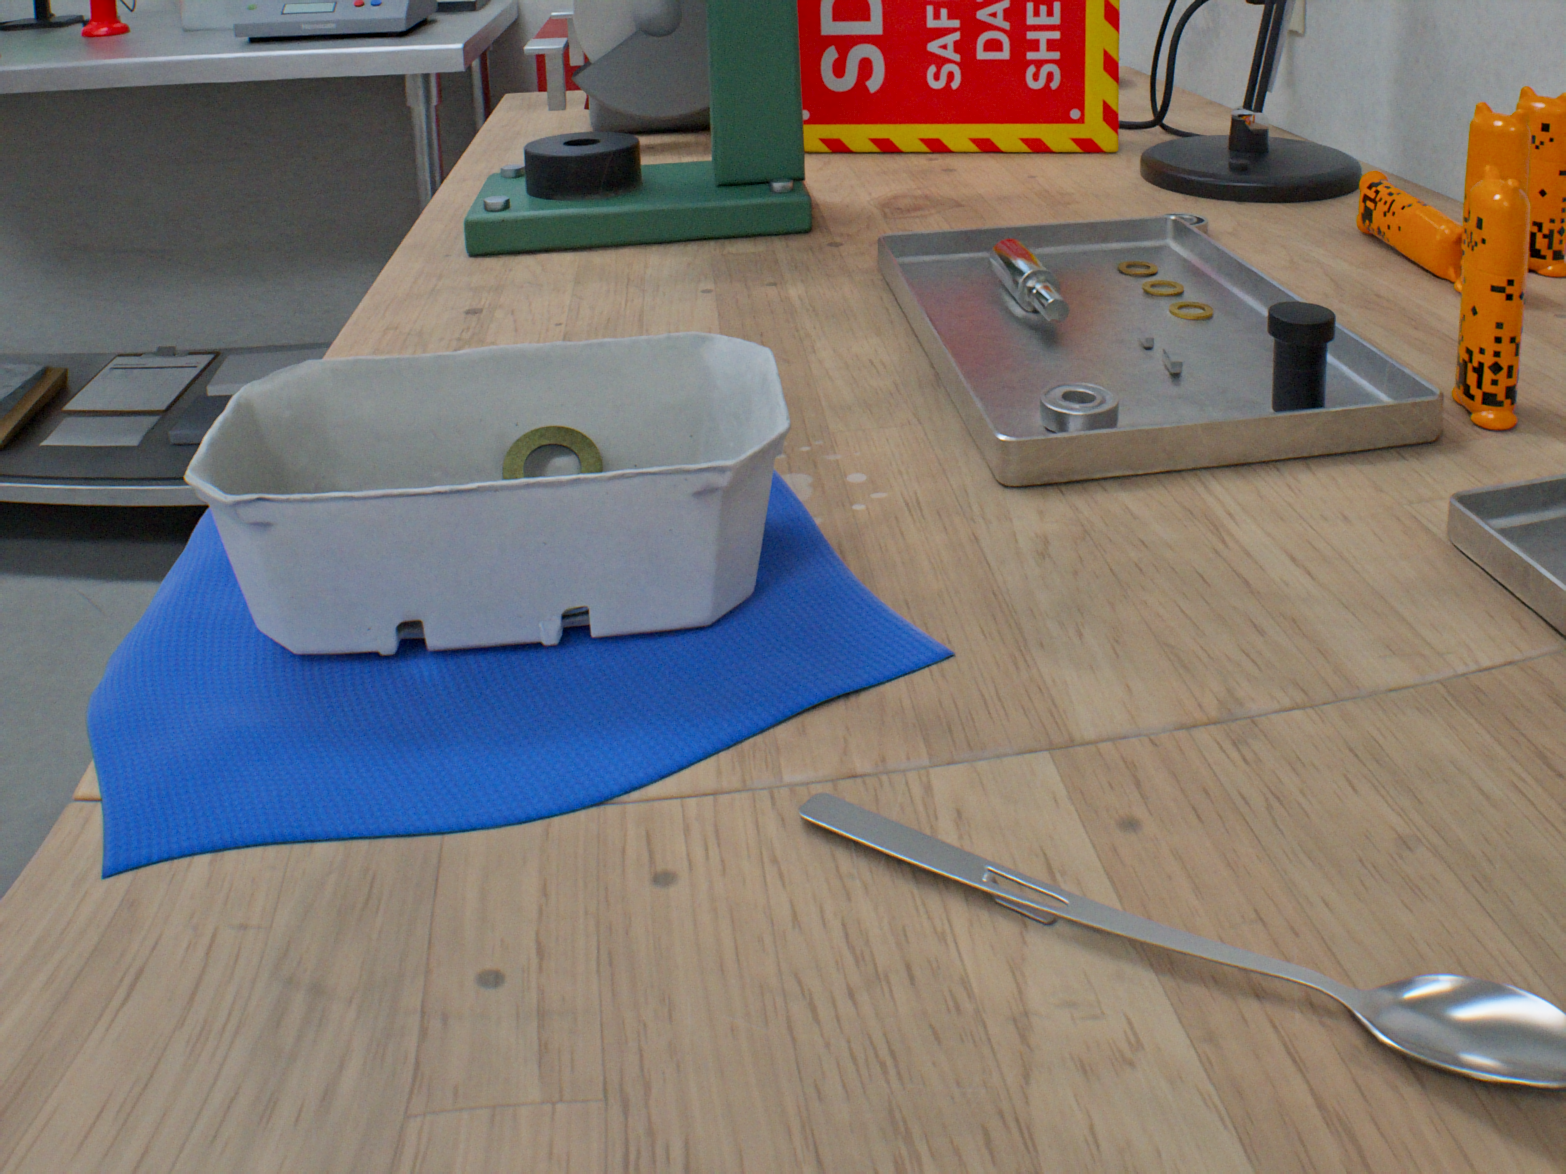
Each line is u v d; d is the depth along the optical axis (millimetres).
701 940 290
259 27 1971
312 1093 232
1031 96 1108
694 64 1135
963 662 404
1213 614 427
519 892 303
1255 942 282
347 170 2662
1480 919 277
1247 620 423
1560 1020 232
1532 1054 228
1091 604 435
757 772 354
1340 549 466
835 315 719
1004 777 350
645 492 394
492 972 272
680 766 355
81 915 274
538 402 484
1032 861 317
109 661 400
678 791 346
